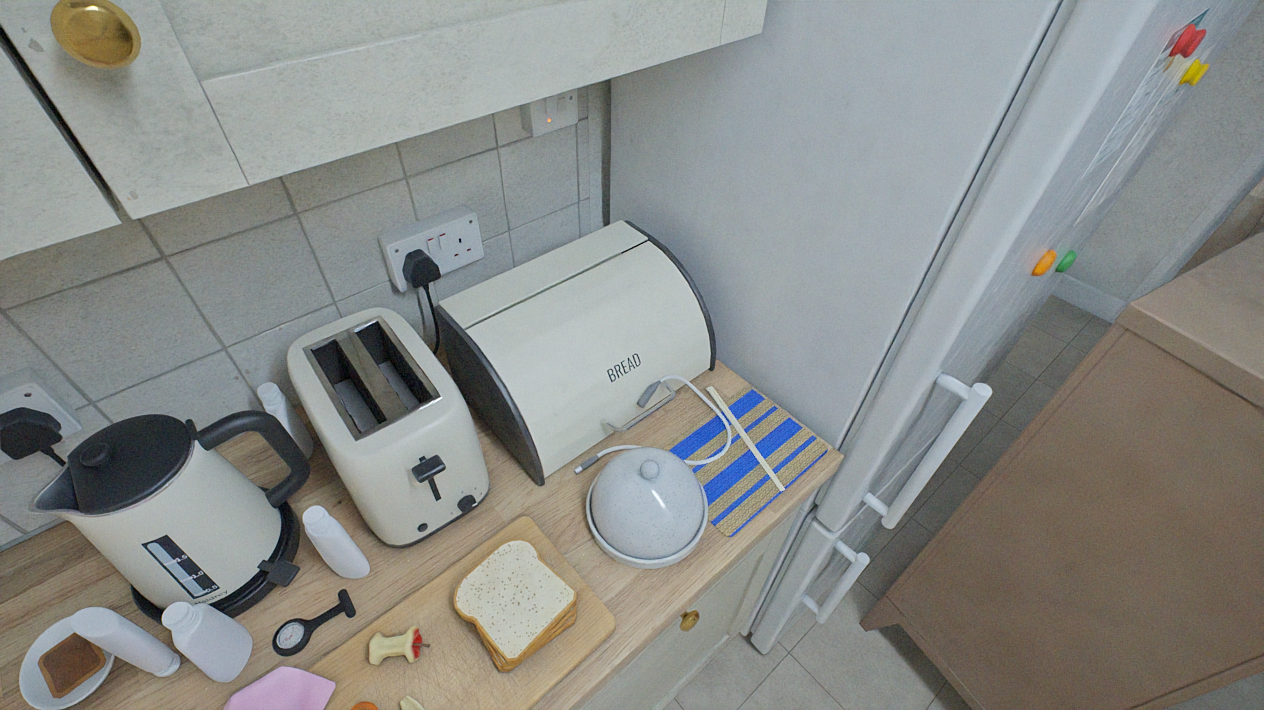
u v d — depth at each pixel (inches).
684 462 30.59
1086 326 97.15
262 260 29.78
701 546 30.20
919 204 25.02
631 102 36.06
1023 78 20.69
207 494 24.31
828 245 29.62
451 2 16.86
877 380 31.78
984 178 23.01
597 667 26.05
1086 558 37.21
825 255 30.05
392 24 16.16
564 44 19.69
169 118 13.85
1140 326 30.16
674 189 36.68
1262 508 28.33
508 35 18.22
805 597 50.27
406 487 26.64
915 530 70.30
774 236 32.11
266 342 32.42
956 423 30.19
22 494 28.50
